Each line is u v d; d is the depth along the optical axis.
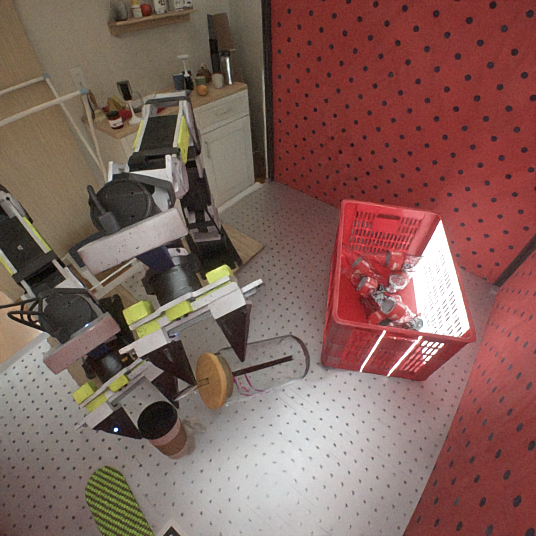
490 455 0.367
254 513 0.475
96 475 0.499
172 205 0.322
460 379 0.633
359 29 0.619
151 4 1.495
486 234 0.740
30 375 0.624
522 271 0.669
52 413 0.572
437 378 0.636
